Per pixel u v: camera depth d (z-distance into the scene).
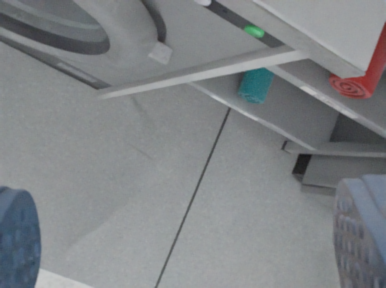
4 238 0.101
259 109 1.393
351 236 0.107
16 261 0.107
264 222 1.588
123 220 1.422
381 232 0.094
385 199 0.102
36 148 1.334
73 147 1.370
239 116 1.553
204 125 1.510
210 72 0.849
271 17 0.509
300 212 1.636
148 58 0.823
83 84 1.378
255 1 0.500
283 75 1.038
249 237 1.568
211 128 1.519
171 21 0.736
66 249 1.364
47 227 1.346
